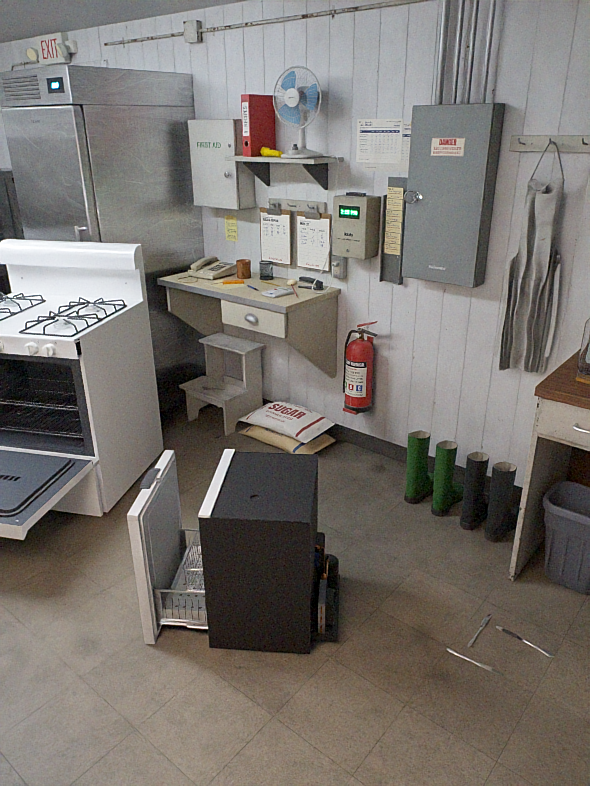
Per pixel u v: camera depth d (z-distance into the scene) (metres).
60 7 3.620
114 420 2.936
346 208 2.960
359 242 2.975
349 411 3.296
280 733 1.895
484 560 2.635
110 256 3.012
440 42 2.520
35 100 3.184
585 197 2.401
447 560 2.637
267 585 2.058
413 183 2.721
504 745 1.854
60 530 2.858
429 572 2.567
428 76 2.642
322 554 2.337
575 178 2.401
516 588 2.476
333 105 2.979
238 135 3.265
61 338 2.566
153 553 2.156
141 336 3.133
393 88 2.758
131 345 3.038
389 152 2.865
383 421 3.401
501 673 2.090
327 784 1.748
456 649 2.191
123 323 2.942
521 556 2.513
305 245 3.309
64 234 3.405
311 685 2.055
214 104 3.458
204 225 3.821
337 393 3.554
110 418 2.898
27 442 2.930
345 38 2.830
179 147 3.544
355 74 2.855
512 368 2.779
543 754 1.827
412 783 1.749
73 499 2.899
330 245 3.137
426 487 3.063
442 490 2.870
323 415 3.682
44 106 3.152
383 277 3.084
